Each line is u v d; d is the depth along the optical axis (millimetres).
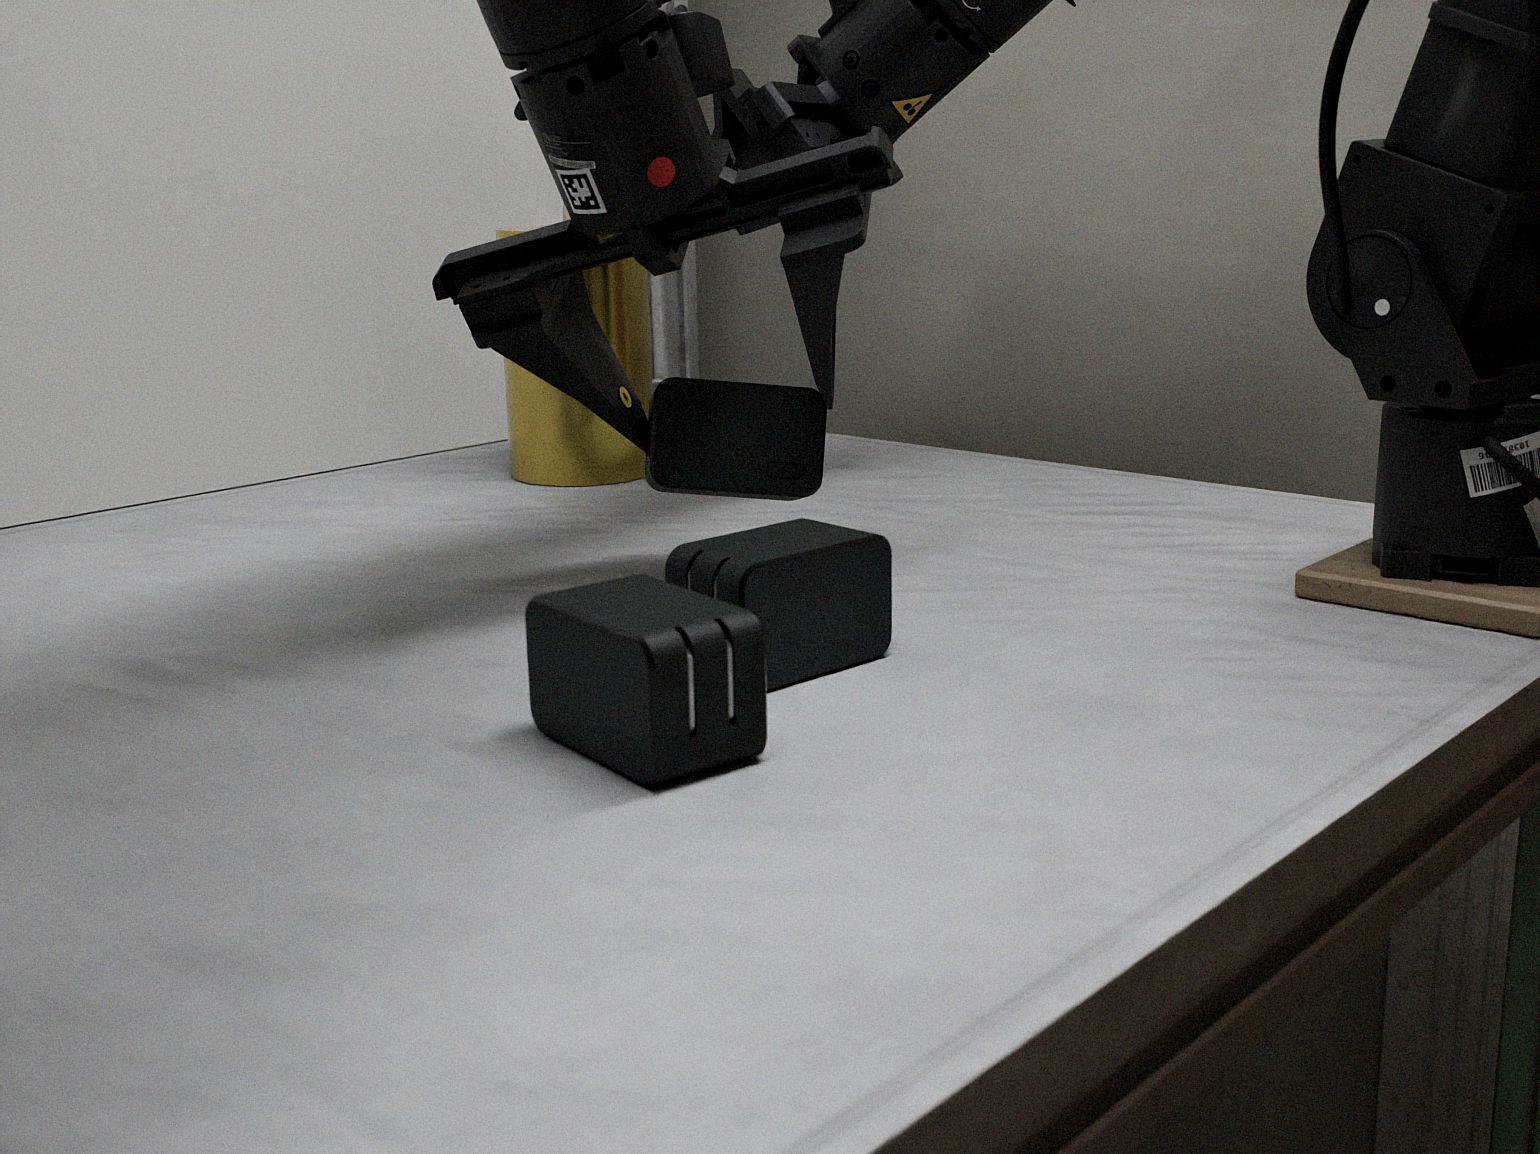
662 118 551
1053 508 759
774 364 1160
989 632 569
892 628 576
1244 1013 411
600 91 539
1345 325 577
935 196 1042
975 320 1041
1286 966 429
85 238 760
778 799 427
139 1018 326
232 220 812
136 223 777
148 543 721
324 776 449
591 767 451
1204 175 922
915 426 1089
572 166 557
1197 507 756
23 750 473
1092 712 488
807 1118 288
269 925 363
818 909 365
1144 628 571
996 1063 306
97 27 750
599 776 445
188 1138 286
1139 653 543
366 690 519
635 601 458
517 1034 316
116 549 711
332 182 850
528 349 597
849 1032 315
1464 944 898
